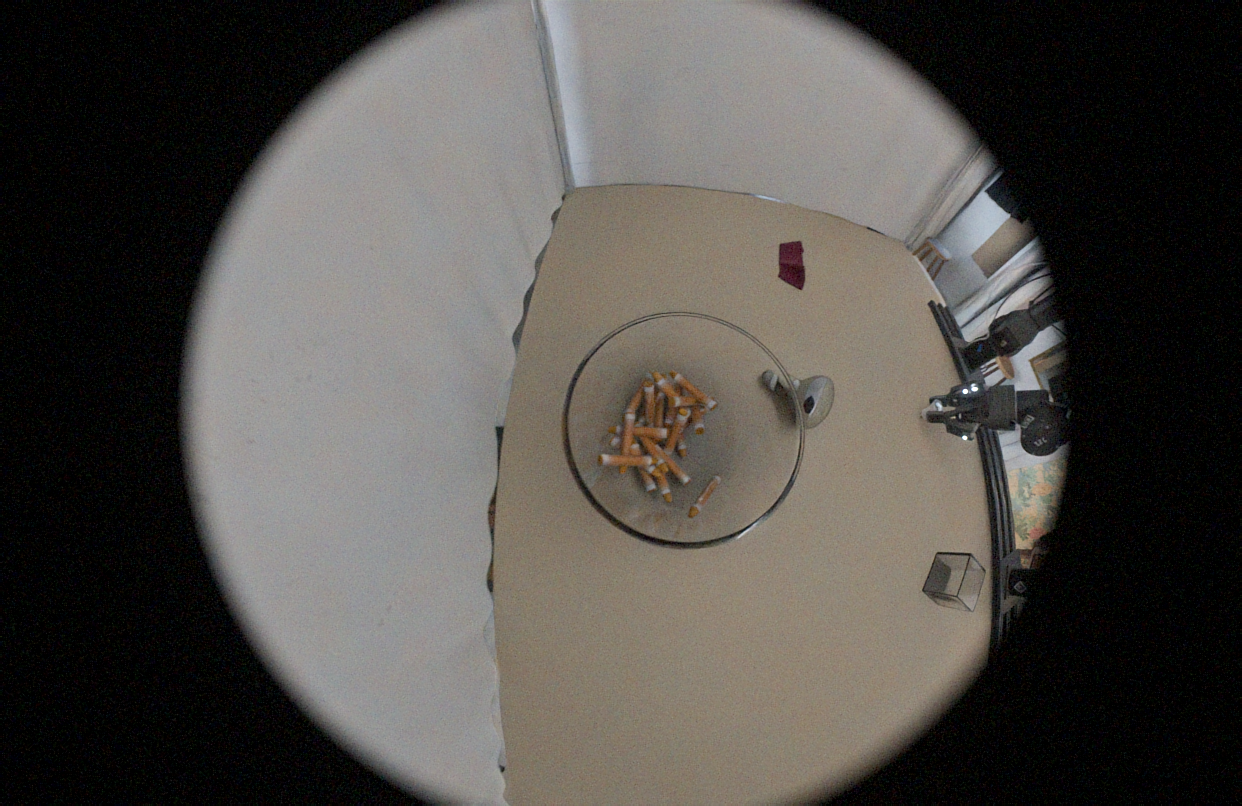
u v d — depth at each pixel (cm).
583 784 17.9
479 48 14.0
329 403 11.5
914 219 48.2
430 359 24.0
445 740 12.5
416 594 17.6
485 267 31.8
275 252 6.5
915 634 22.4
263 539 6.0
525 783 17.4
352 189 9.8
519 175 34.9
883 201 47.9
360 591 11.5
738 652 26.6
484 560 30.6
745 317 44.0
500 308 38.6
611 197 58.4
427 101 12.5
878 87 21.3
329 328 11.4
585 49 26.8
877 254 52.9
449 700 16.0
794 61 23.9
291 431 8.6
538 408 39.6
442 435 24.9
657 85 34.5
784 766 16.9
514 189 35.6
